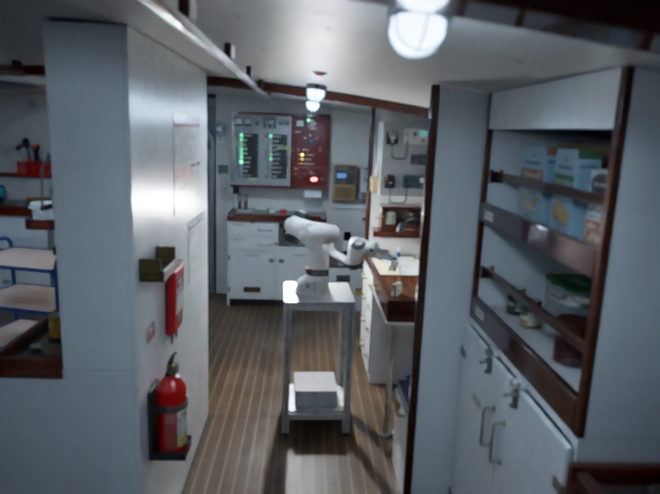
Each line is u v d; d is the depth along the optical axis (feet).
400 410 9.370
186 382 9.147
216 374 13.309
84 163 5.908
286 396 10.578
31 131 18.458
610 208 4.256
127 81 5.762
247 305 18.557
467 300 7.666
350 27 4.427
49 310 10.108
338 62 6.687
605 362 4.507
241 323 16.833
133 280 6.175
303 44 5.659
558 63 4.502
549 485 4.978
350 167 18.707
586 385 4.538
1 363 6.294
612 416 4.605
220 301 18.875
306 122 18.167
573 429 4.682
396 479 9.532
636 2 2.471
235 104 18.526
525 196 6.921
